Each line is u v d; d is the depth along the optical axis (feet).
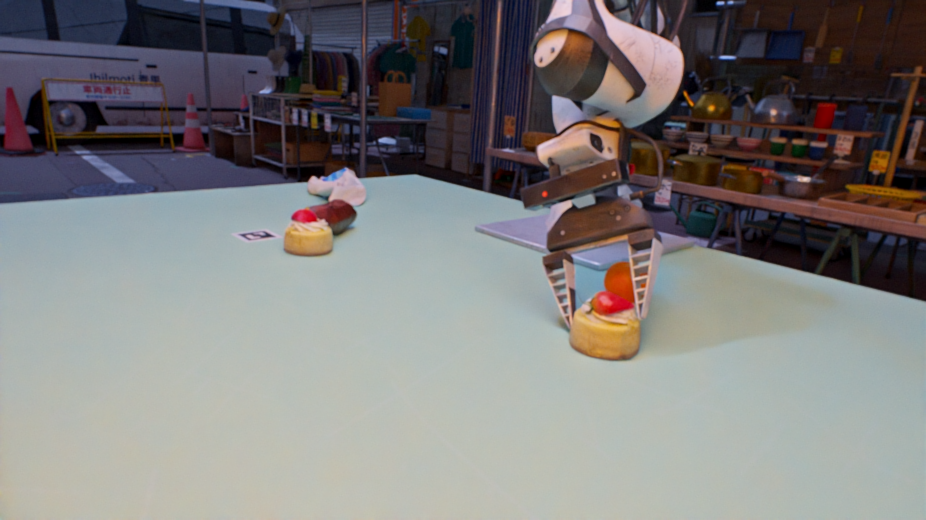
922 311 2.880
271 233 3.568
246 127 24.109
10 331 2.129
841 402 1.970
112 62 24.486
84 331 2.160
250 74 27.996
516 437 1.667
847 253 14.343
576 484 1.486
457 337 2.286
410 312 2.501
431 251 3.394
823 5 14.425
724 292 2.986
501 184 20.978
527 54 18.906
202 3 22.590
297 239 3.140
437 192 5.144
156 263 2.925
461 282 2.906
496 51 11.558
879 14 13.618
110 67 24.471
